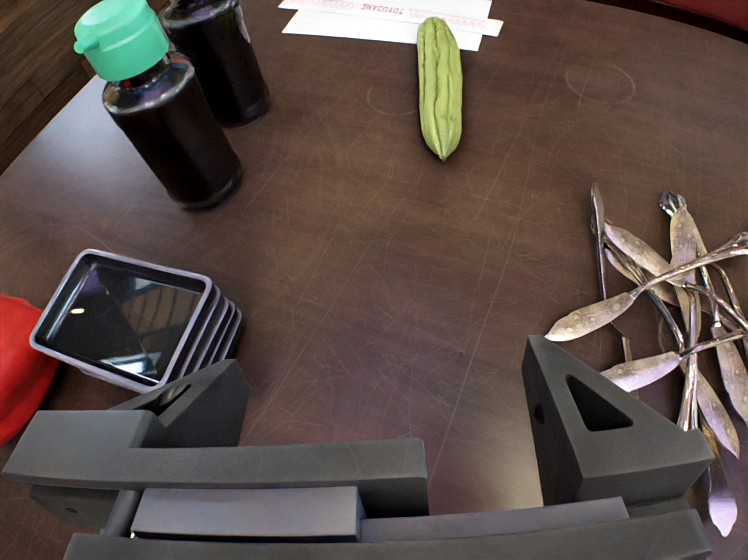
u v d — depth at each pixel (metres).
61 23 1.411
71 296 0.225
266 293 0.277
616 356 0.234
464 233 0.285
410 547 0.058
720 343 0.211
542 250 0.273
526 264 0.269
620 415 0.097
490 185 0.304
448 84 0.311
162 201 0.327
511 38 0.391
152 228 0.314
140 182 0.341
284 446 0.074
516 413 0.225
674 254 0.250
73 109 0.408
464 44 0.390
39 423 0.083
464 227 0.288
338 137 0.343
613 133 0.319
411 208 0.300
